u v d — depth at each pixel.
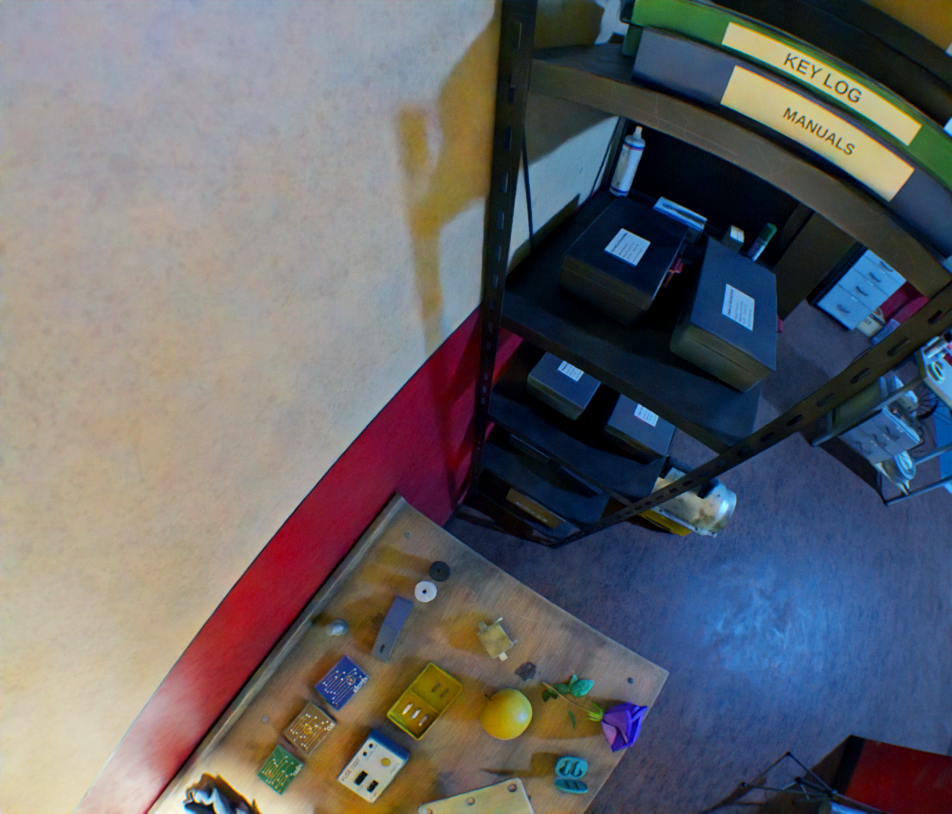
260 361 0.232
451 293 0.427
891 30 0.182
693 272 0.557
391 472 0.584
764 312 0.456
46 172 0.067
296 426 0.307
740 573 1.392
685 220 0.629
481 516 1.538
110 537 0.170
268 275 0.200
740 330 0.433
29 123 0.051
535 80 0.236
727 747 1.016
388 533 0.660
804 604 1.290
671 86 0.197
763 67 0.149
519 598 0.608
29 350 0.092
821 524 1.479
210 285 0.168
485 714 0.463
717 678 1.176
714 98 0.185
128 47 0.064
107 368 0.134
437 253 0.351
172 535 0.224
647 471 0.766
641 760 1.035
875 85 0.102
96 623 0.173
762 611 1.298
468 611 0.597
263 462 0.289
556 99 0.349
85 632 0.164
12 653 0.105
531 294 0.546
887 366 0.209
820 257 0.582
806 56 0.122
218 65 0.098
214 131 0.119
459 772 0.459
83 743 0.170
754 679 1.152
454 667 0.550
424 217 0.299
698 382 0.476
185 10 0.070
